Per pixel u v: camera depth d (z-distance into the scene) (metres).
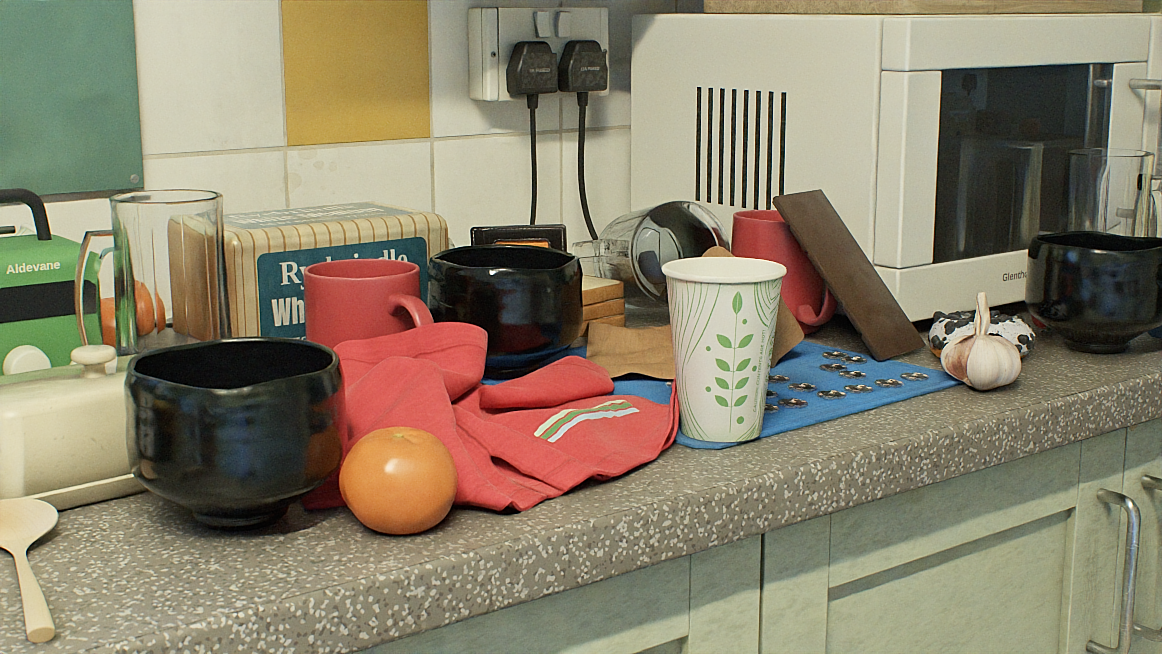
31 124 1.186
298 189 1.347
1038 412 1.070
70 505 0.847
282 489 0.782
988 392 1.104
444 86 1.422
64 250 1.043
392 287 1.029
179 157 1.275
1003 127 1.323
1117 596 1.224
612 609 0.884
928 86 1.241
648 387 1.108
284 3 1.310
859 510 1.008
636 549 0.853
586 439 0.935
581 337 1.288
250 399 0.765
